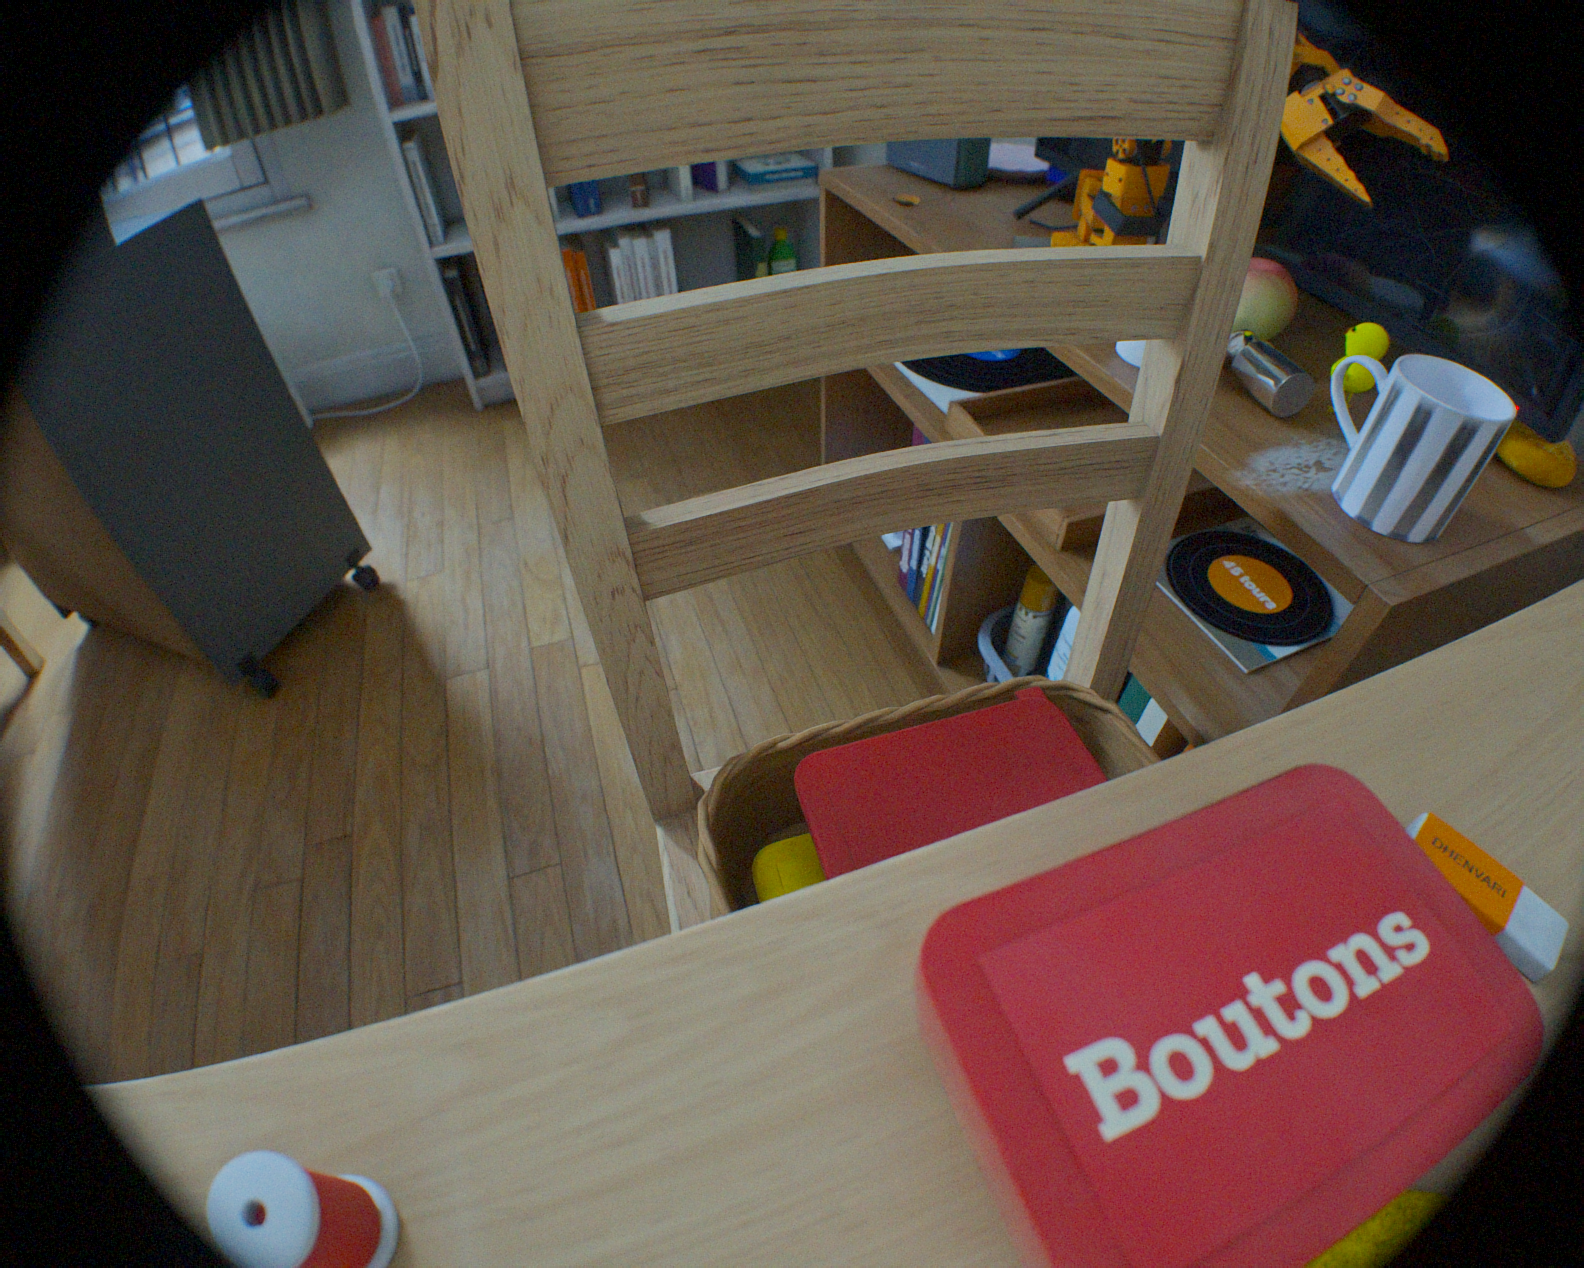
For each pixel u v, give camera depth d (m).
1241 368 0.567
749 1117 0.180
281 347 1.787
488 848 1.036
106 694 1.241
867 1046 0.191
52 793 1.088
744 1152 0.174
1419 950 0.154
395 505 1.604
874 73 0.301
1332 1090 0.136
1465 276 0.471
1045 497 0.475
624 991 0.202
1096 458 0.458
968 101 0.319
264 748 1.157
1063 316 0.395
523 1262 0.157
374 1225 0.152
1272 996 0.150
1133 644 0.584
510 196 0.275
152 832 1.045
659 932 0.952
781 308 0.351
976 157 0.928
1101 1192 0.128
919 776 0.422
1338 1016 0.146
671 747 0.507
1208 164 0.354
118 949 0.913
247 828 1.055
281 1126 0.174
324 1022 0.865
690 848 0.540
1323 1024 0.145
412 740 1.166
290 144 1.476
